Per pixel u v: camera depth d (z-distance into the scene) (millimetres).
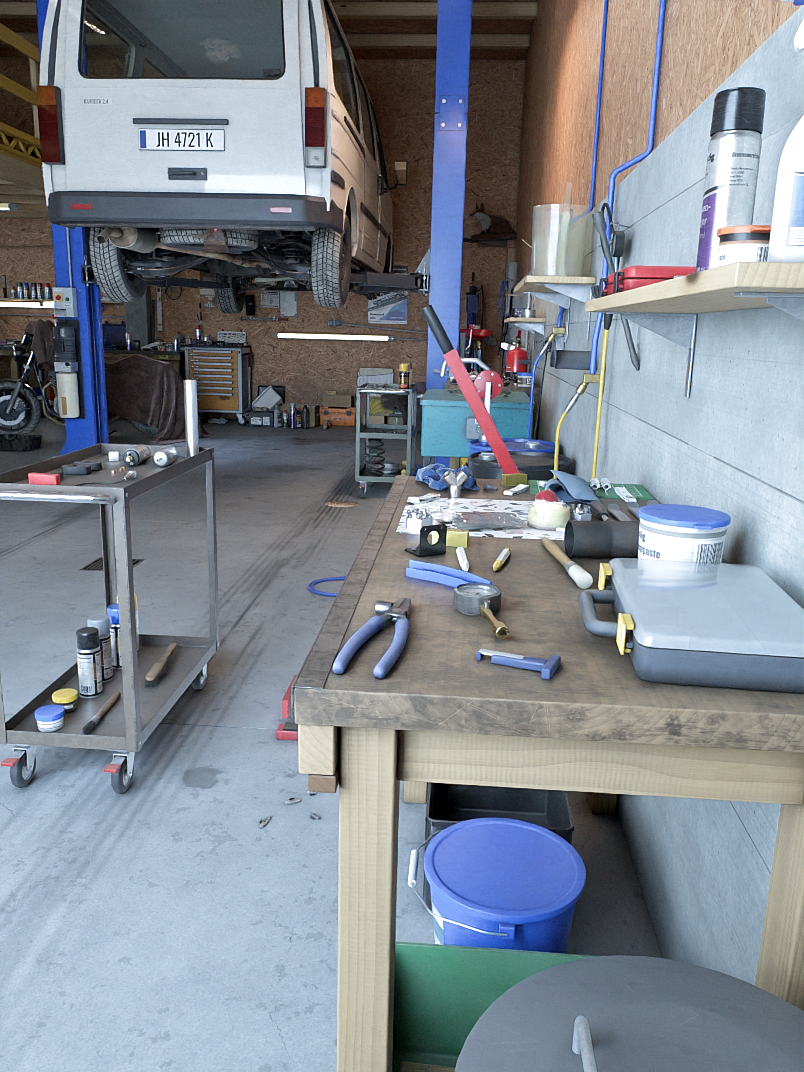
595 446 2585
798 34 769
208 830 2069
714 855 1385
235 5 5797
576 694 852
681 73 2247
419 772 906
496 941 1442
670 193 1889
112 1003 1536
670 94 2365
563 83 5345
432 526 1347
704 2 2045
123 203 5123
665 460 1832
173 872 1907
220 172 5104
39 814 2118
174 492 6220
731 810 1311
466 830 1656
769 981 957
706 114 1620
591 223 3117
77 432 7445
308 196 5058
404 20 8691
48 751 2429
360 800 896
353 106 6293
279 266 6192
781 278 755
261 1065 1415
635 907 1831
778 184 799
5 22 9052
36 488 2033
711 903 1390
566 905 1444
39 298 10740
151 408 8917
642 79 2777
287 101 4999
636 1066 719
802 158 772
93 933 1711
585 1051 686
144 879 1881
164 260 6146
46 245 10729
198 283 8212
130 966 1625
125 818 2111
